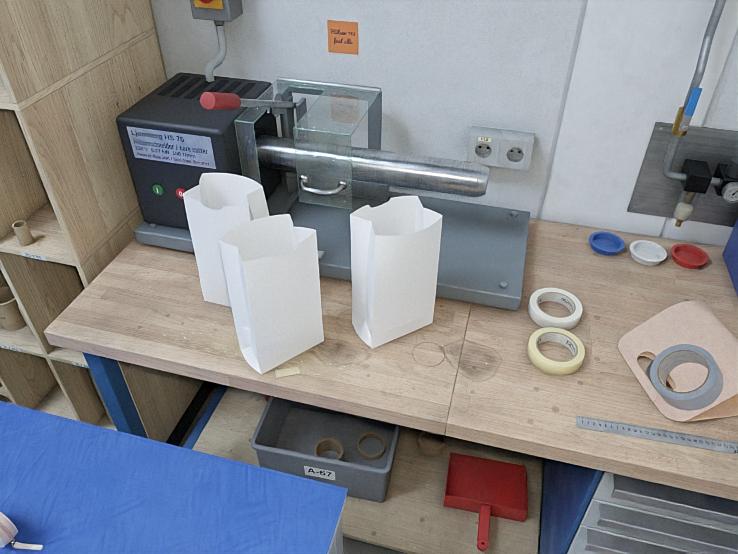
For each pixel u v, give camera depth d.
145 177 1.347
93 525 1.098
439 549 1.600
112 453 1.218
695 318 1.135
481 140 1.402
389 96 1.453
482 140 1.401
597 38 1.246
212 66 1.404
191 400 2.048
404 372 1.142
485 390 1.108
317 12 1.372
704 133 1.301
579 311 1.238
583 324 1.243
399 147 1.532
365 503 1.704
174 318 1.258
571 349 1.181
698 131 1.302
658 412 1.068
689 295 1.314
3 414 1.293
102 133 1.377
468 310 1.277
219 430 1.898
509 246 1.372
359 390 1.108
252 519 1.108
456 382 1.123
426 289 1.164
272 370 1.146
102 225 1.433
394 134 1.513
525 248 1.366
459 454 1.828
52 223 1.498
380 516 1.673
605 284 1.343
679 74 1.245
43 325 1.637
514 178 1.498
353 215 1.080
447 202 1.517
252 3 1.400
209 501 1.136
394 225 1.159
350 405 1.097
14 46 1.098
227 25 1.451
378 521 1.662
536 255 1.427
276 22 1.413
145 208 1.408
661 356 1.084
